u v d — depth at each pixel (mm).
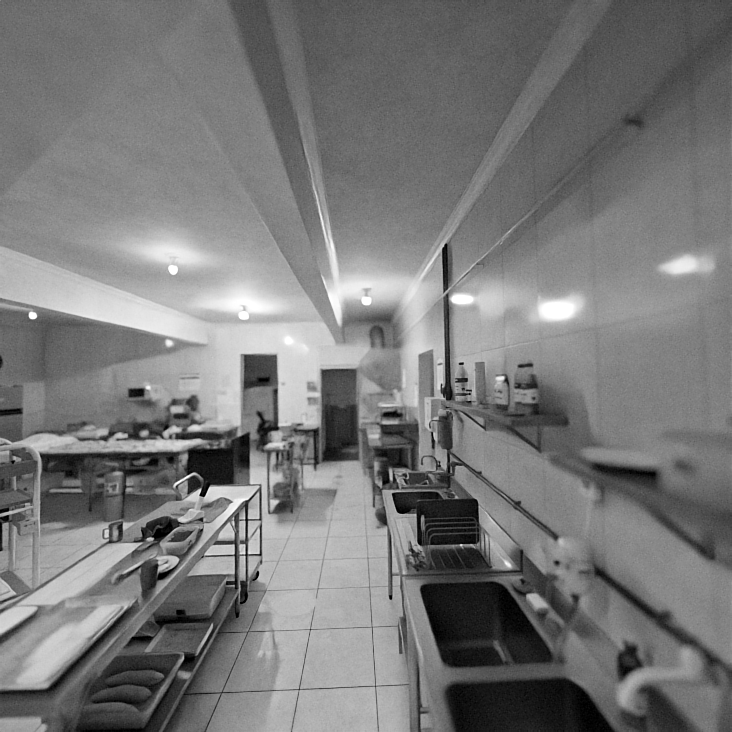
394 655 2086
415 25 1098
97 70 647
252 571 2681
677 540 796
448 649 1423
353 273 3701
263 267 3450
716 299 701
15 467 2315
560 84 1216
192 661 1815
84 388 6757
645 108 863
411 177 1940
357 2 1028
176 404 6393
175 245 2850
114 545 1833
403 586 1449
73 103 722
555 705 990
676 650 802
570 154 1168
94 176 1873
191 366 6835
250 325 6863
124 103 1385
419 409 4144
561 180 1153
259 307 5349
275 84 1047
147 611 1343
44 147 855
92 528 3979
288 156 1239
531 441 1466
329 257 3001
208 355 6852
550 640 1135
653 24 834
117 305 4247
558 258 1249
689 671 664
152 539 1874
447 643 1444
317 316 6207
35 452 2477
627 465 705
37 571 2465
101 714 1438
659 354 837
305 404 6882
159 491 4543
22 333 6305
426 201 2209
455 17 1076
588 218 1084
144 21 560
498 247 1770
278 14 1004
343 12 1055
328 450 8105
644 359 881
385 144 1661
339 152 1714
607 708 898
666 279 815
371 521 4054
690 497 527
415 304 4271
